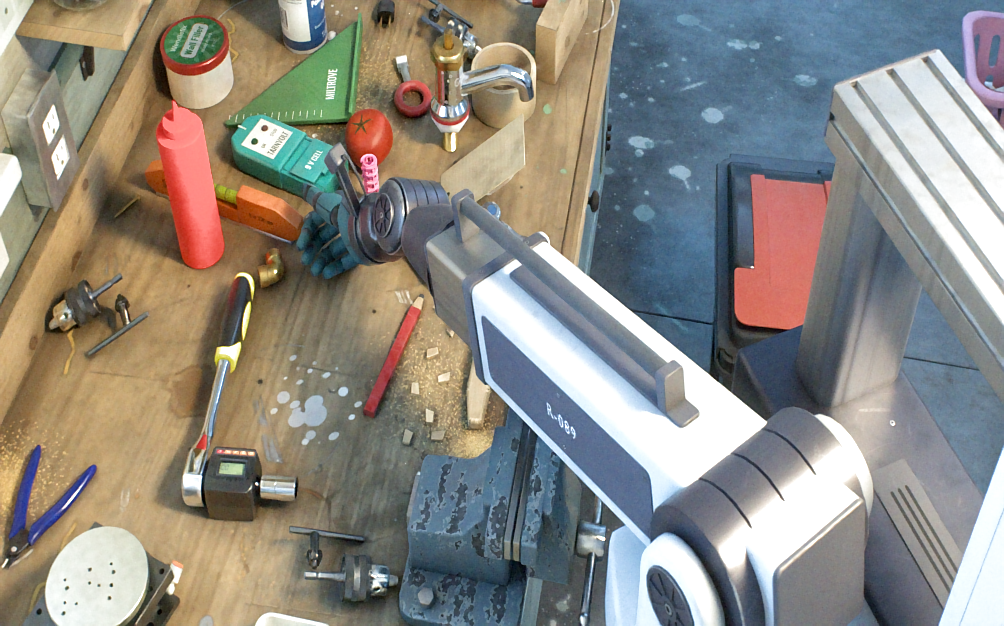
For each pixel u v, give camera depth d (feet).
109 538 4.111
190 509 4.449
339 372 4.798
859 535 3.030
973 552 2.622
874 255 3.555
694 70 10.572
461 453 4.583
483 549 4.102
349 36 5.887
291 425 4.657
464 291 3.898
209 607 4.226
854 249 3.541
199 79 5.573
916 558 3.613
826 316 3.747
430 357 4.830
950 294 3.106
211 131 5.582
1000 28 9.784
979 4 11.071
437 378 4.781
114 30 4.520
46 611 4.023
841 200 3.524
